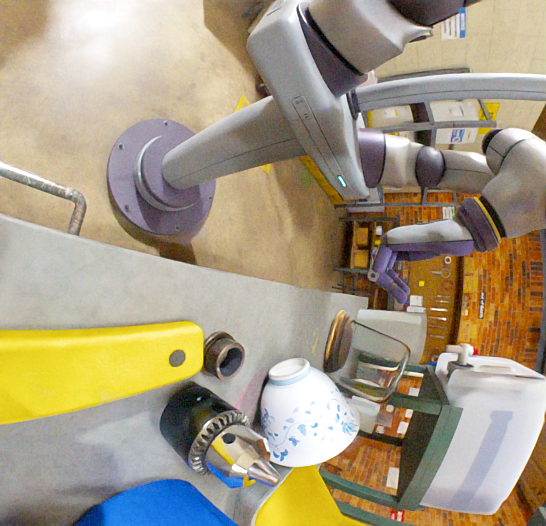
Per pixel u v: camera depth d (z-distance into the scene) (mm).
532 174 92
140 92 636
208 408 85
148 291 86
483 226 139
